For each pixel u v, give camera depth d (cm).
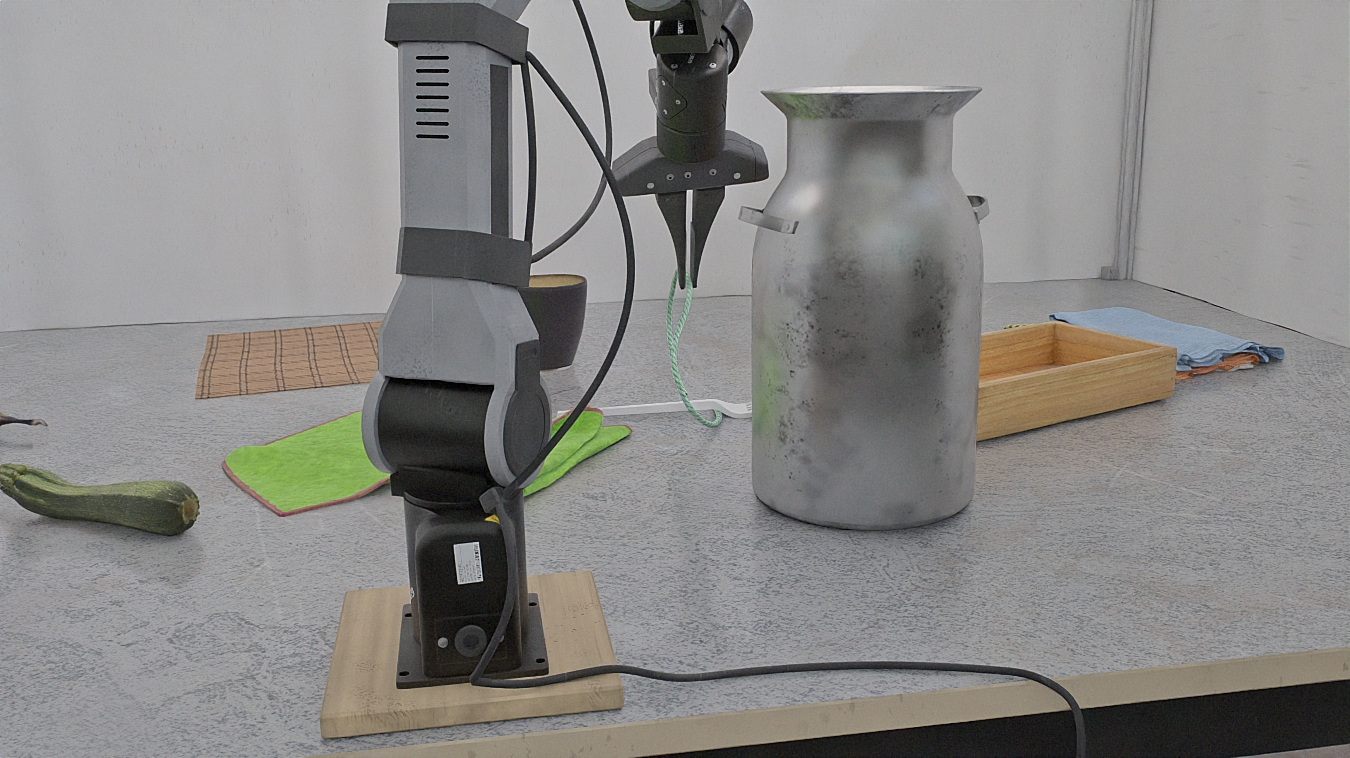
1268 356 132.8
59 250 155.0
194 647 70.4
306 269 160.8
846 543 83.9
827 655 68.2
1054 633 70.4
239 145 155.8
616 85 162.1
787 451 86.3
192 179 155.7
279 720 62.4
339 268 161.7
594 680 63.1
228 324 158.1
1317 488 92.8
